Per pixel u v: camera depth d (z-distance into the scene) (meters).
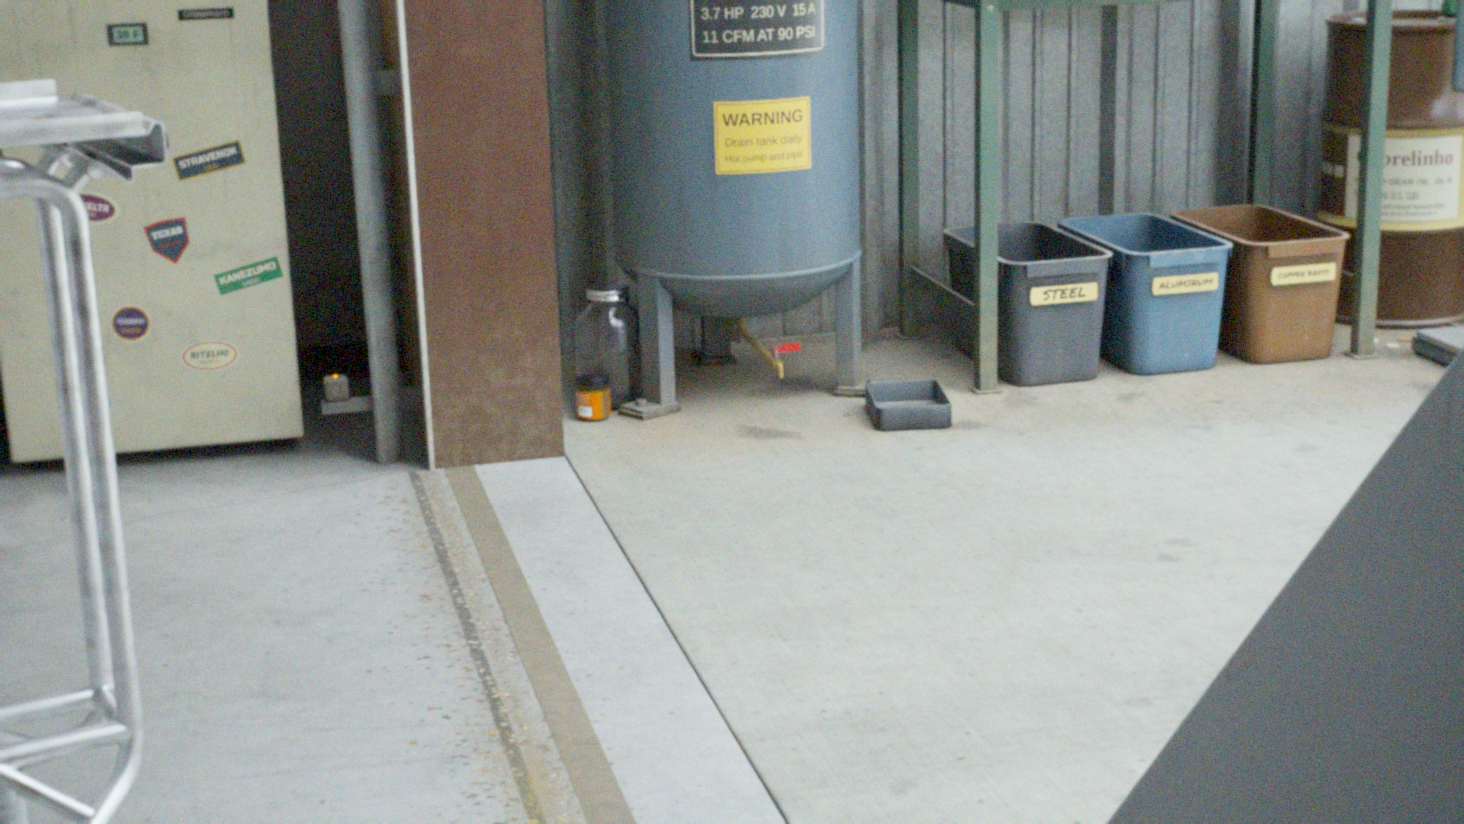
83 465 2.370
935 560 3.587
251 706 3.080
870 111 5.004
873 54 4.972
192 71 4.058
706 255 4.357
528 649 3.254
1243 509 3.797
